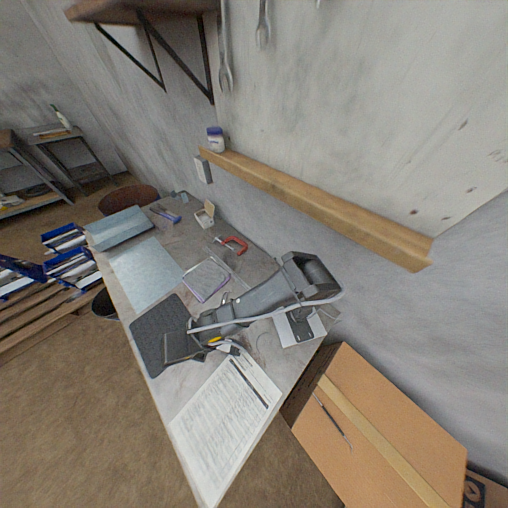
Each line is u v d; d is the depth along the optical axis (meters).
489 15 0.164
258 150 0.481
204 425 0.454
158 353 0.559
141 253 0.838
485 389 0.417
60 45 1.567
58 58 1.983
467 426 0.531
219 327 0.293
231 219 0.960
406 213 0.306
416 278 0.386
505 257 0.266
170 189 1.609
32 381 1.163
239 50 0.360
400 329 0.507
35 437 0.995
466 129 0.210
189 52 0.497
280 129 0.394
